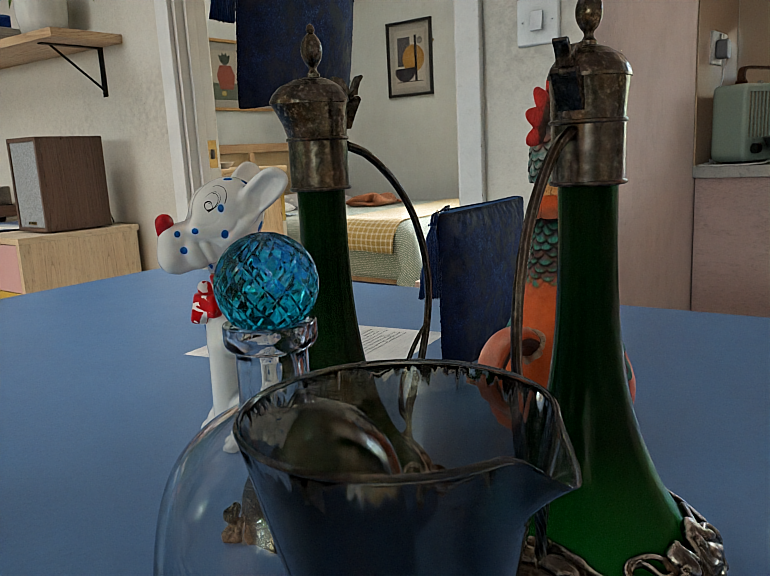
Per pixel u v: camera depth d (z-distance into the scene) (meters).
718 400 0.706
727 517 0.493
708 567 0.390
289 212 5.017
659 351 0.873
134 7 2.080
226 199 0.612
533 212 0.351
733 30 2.116
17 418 0.758
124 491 0.577
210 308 0.621
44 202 2.019
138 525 0.522
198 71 2.037
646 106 1.592
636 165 1.570
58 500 0.568
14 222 2.446
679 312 1.058
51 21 2.136
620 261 1.537
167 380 0.859
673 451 0.598
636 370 0.807
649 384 0.760
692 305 1.991
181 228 0.614
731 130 1.884
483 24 1.424
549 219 0.603
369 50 5.771
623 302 1.571
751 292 1.895
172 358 0.952
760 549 0.454
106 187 2.163
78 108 2.349
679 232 1.865
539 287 0.613
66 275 2.056
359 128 5.973
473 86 1.442
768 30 2.114
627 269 1.575
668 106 1.714
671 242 1.817
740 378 0.765
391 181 0.513
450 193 5.544
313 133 0.464
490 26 1.415
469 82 1.446
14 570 0.474
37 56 2.334
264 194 0.623
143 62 2.101
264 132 5.588
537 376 0.601
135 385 0.846
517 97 1.407
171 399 0.790
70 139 2.065
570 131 0.374
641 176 1.602
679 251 1.878
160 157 2.133
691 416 0.669
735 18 2.123
